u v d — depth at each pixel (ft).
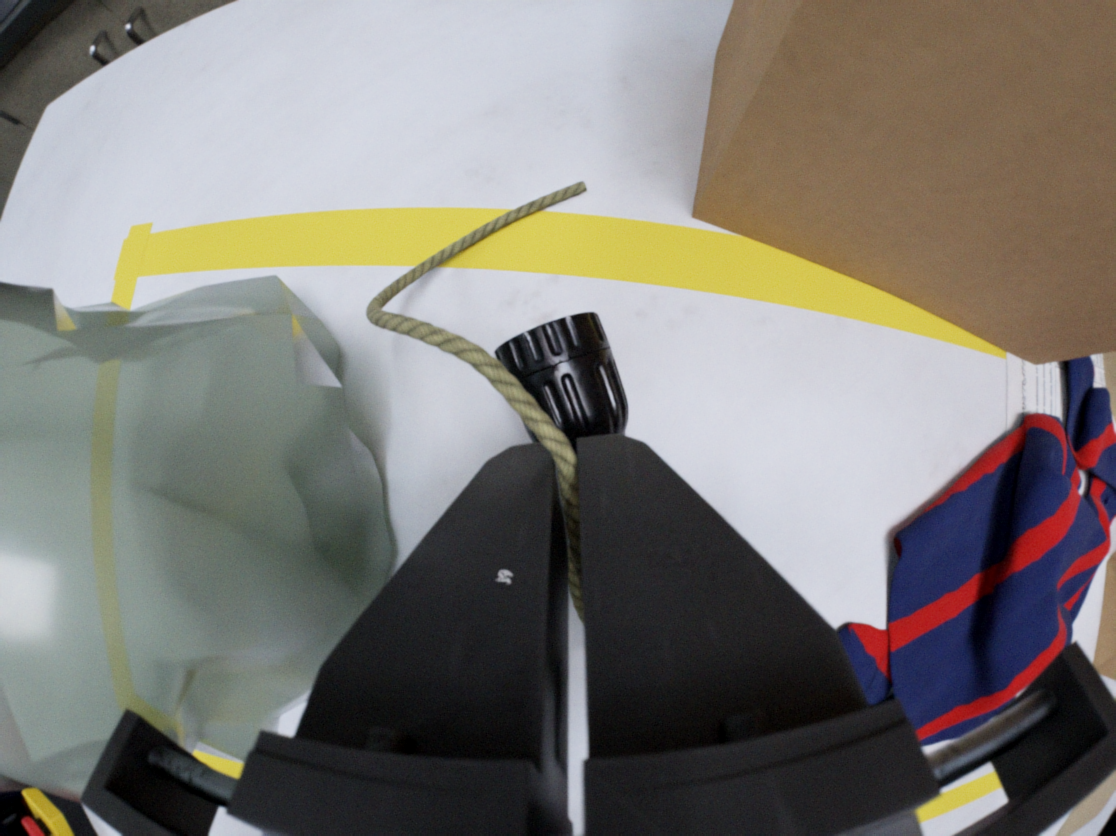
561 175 0.555
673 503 0.250
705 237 0.544
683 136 0.551
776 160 0.370
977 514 0.486
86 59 0.853
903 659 0.492
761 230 0.510
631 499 0.259
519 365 0.438
